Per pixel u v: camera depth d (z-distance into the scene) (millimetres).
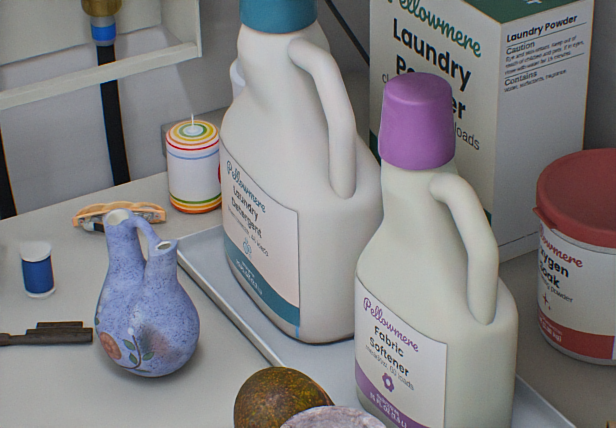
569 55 1359
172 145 1473
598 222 1246
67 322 1355
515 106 1353
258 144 1299
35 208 1621
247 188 1315
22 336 1338
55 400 1283
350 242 1280
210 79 1654
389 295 1169
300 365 1309
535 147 1388
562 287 1286
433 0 1377
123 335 1264
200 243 1451
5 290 1409
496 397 1176
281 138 1279
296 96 1275
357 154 1282
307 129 1276
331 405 1180
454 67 1380
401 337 1167
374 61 1493
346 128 1230
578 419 1253
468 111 1381
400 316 1160
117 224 1281
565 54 1356
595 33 1447
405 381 1183
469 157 1401
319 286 1293
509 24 1306
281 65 1273
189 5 1511
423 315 1143
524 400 1264
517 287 1401
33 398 1285
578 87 1382
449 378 1150
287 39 1275
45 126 1582
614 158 1325
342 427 1113
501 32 1306
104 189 1652
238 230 1361
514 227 1421
